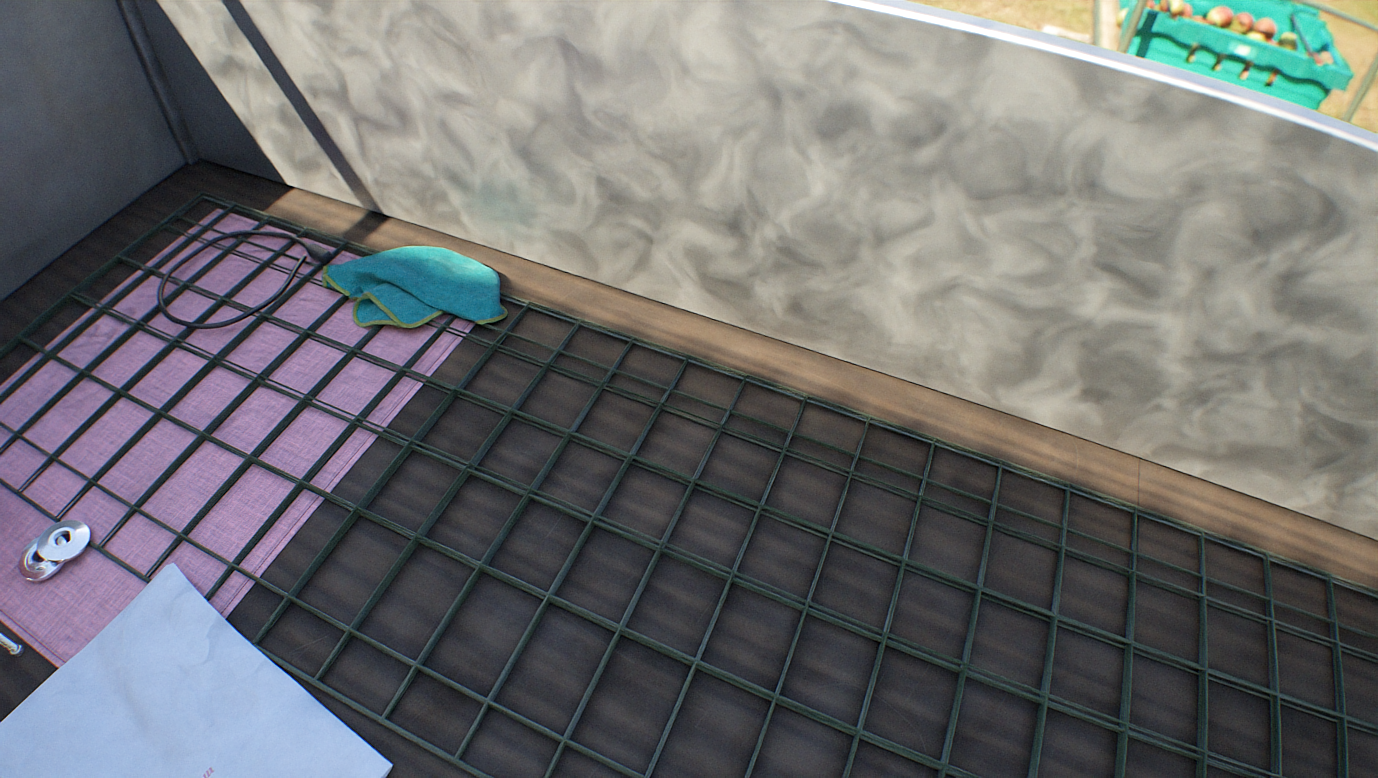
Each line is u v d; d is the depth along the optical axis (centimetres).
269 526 62.4
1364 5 346.3
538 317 80.3
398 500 64.8
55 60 77.6
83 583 58.2
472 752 51.3
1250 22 194.1
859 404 73.1
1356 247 47.4
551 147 72.8
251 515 63.3
